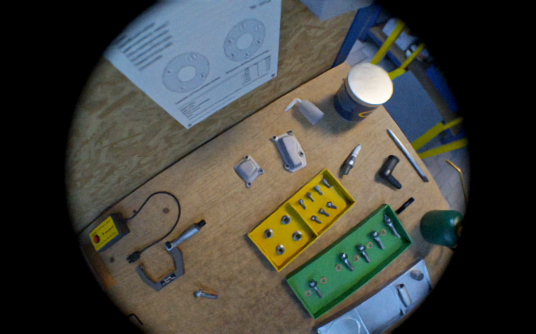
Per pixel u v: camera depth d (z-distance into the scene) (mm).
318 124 378
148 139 261
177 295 331
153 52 146
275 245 342
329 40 299
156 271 338
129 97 178
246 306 328
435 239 301
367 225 344
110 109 174
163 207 357
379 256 335
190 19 139
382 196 355
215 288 333
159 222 353
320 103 385
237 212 354
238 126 380
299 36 250
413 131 1006
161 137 278
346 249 338
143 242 347
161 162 346
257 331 320
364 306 321
